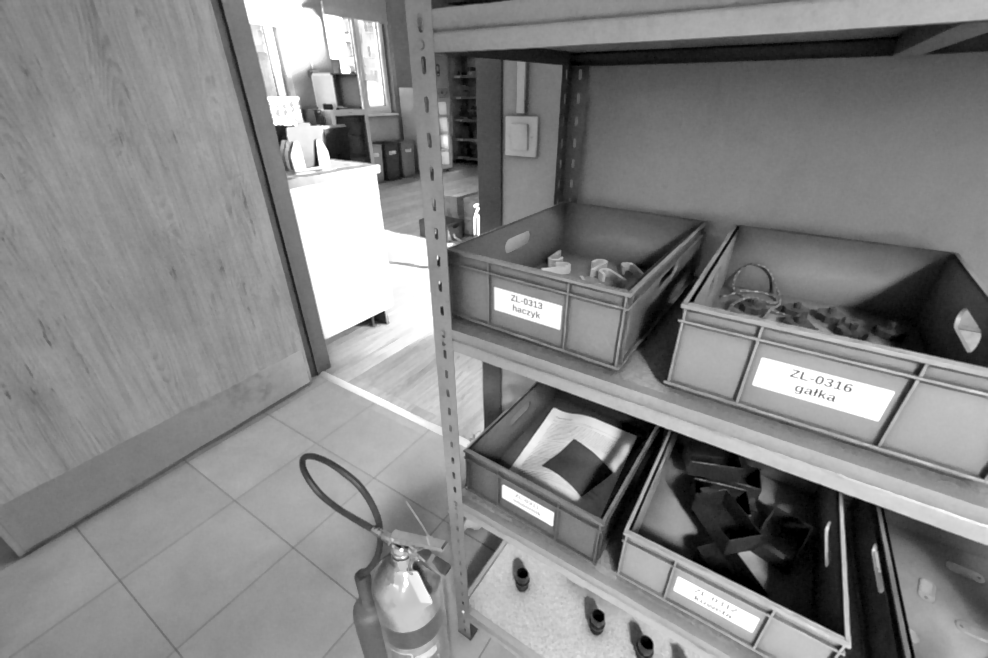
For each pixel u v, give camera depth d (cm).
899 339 62.2
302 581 126.6
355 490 154.9
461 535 93.0
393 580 76.6
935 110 65.3
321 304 220.0
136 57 126.1
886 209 72.7
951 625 67.4
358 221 225.4
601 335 55.7
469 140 800.9
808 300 74.5
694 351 50.3
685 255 72.9
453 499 88.6
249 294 172.2
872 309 70.3
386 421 186.9
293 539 138.3
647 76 83.1
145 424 152.4
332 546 136.1
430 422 186.2
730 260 78.5
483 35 45.8
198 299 156.6
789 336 44.2
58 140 117.1
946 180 67.7
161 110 133.9
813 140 74.0
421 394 203.5
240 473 161.8
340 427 183.6
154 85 131.1
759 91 75.1
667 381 53.2
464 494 89.4
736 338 47.1
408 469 163.4
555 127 96.7
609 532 80.2
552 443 99.4
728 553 72.7
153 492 154.5
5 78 107.1
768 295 76.0
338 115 548.3
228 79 147.2
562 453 95.5
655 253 85.0
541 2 41.5
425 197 59.2
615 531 82.1
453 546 97.1
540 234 86.0
